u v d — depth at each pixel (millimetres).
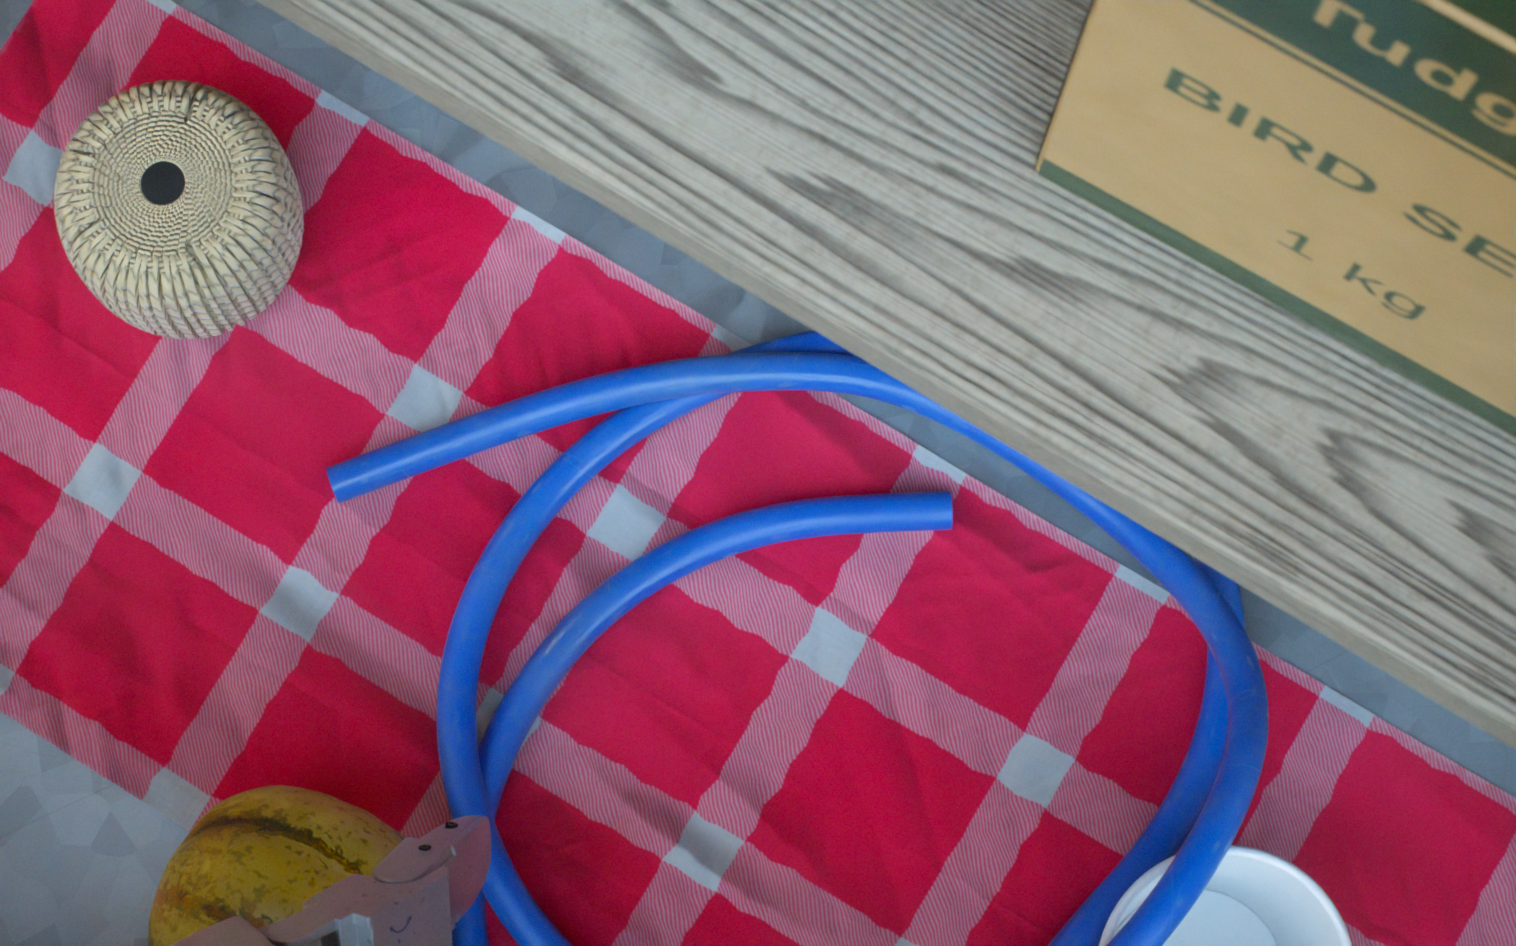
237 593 1093
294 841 1000
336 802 1022
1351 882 1078
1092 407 686
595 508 1099
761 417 1104
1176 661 1091
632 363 1107
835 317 690
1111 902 1064
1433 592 680
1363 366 688
